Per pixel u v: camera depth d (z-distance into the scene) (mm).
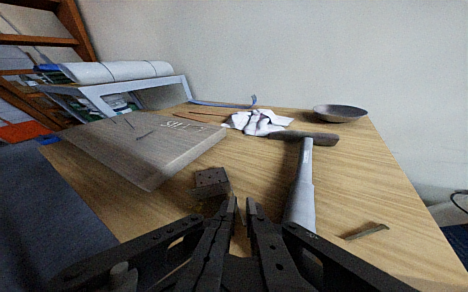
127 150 248
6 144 1832
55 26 1039
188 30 590
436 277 107
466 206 298
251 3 432
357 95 483
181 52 689
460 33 308
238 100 749
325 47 429
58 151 322
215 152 279
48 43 892
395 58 379
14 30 1455
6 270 629
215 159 258
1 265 647
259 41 499
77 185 219
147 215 167
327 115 336
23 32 1388
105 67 506
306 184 168
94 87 475
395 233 134
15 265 644
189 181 212
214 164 245
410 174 608
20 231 786
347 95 496
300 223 127
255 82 624
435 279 106
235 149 284
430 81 381
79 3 761
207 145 279
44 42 859
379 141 278
